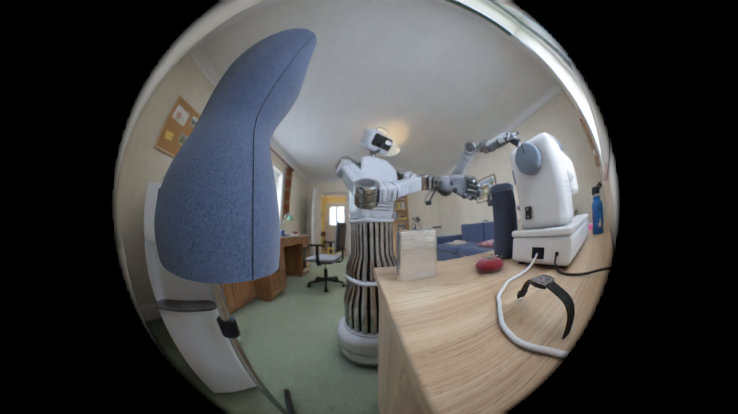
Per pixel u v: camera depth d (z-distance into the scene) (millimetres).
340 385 401
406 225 4761
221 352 206
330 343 801
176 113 440
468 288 200
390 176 893
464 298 170
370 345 592
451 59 949
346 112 1981
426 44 839
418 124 2245
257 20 344
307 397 270
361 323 675
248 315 923
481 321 104
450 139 2595
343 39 840
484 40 535
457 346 80
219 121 137
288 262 2456
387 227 848
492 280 201
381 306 321
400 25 665
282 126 2107
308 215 4758
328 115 2015
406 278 293
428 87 1442
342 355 676
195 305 227
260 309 1102
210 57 432
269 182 197
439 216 4914
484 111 1629
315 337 854
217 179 118
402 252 299
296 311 1230
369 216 817
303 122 2103
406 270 295
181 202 83
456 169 708
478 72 996
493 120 1764
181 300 193
